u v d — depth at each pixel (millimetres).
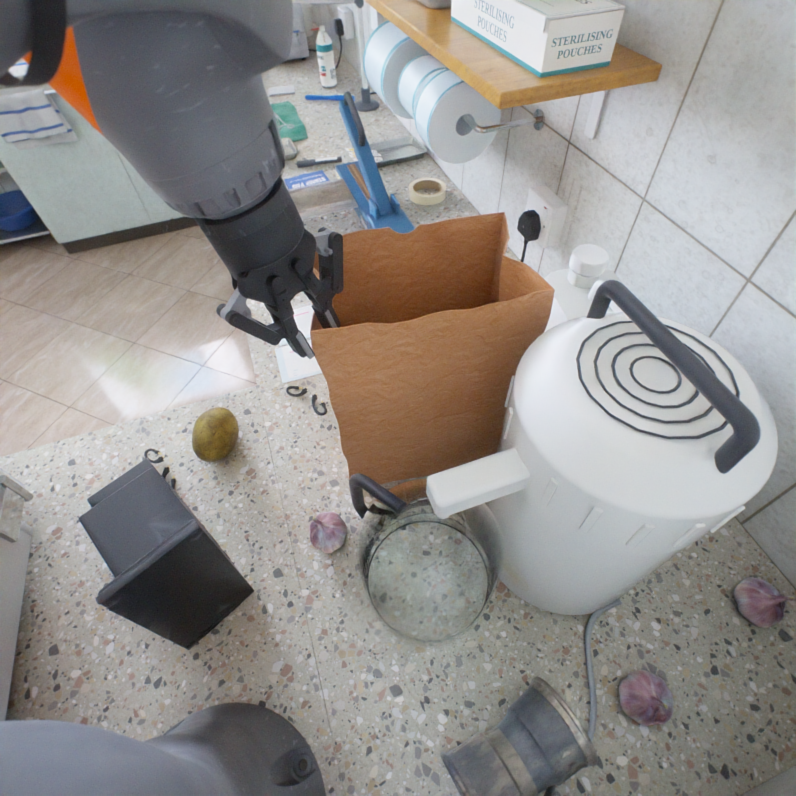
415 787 518
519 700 515
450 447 709
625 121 678
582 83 576
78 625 637
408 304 667
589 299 641
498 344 534
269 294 415
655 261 701
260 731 503
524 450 427
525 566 553
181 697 580
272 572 671
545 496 421
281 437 812
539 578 549
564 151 826
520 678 578
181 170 298
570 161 819
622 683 550
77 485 770
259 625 628
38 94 2049
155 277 2559
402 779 523
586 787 512
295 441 806
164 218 2706
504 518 541
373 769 529
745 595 595
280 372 902
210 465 784
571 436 384
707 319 641
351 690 578
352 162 1303
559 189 871
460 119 939
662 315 718
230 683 588
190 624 575
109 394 2059
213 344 2222
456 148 924
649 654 587
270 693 579
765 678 566
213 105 277
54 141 2214
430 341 509
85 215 2555
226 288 2474
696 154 587
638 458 359
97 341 2269
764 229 533
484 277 660
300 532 706
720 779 510
